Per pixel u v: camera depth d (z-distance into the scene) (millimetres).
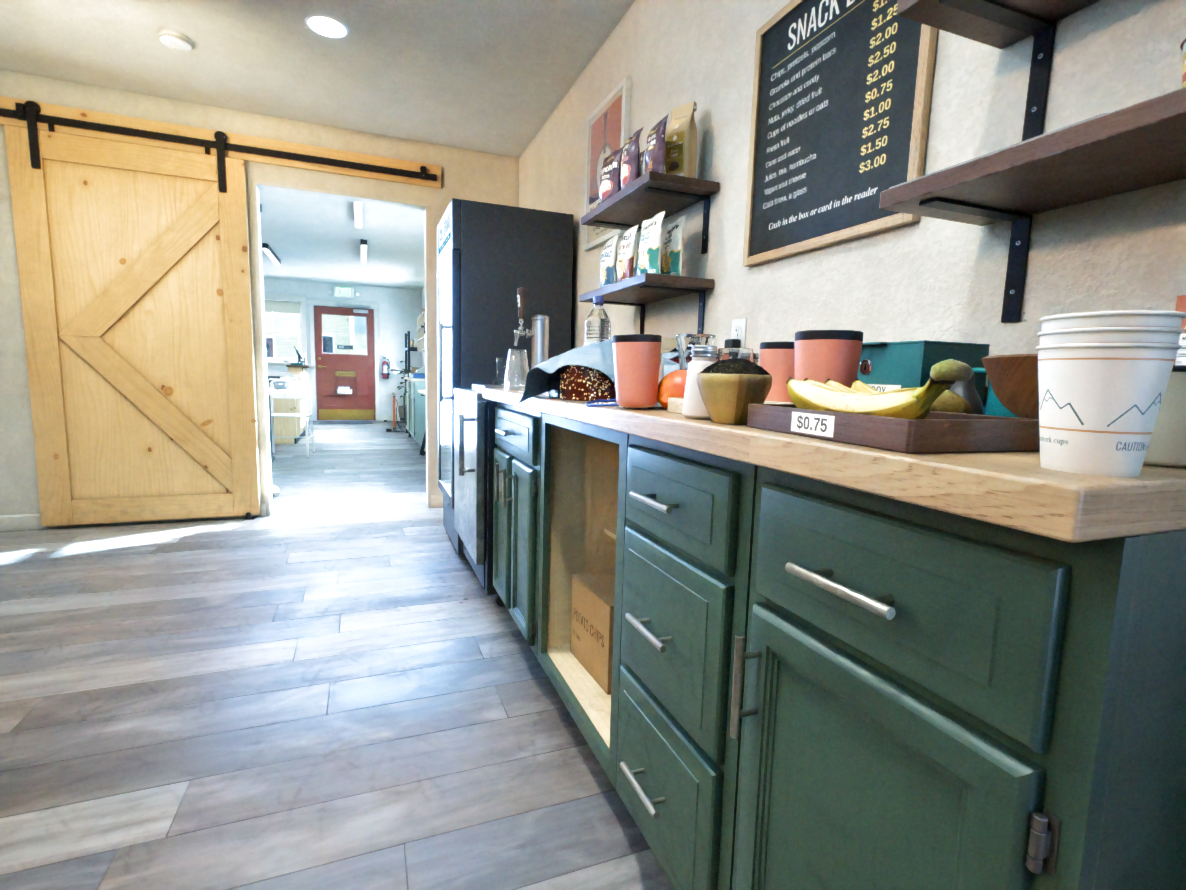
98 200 3257
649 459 1011
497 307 2868
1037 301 969
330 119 3540
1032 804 443
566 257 2963
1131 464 412
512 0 2361
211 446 3578
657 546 997
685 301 2017
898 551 541
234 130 3469
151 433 3476
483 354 2871
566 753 1499
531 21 2497
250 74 3028
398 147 3796
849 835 613
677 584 922
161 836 1208
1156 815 455
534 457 1728
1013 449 548
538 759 1472
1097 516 377
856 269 1319
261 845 1189
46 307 3218
